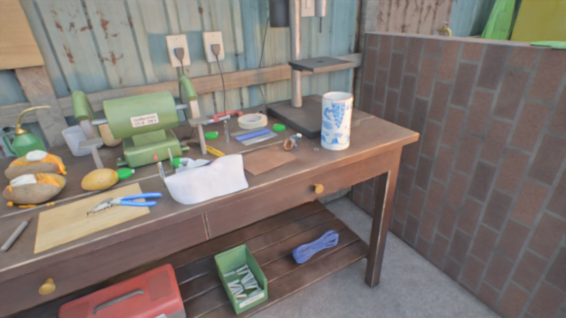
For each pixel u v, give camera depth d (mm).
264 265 1420
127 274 1399
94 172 827
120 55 1165
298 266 1399
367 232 1864
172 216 737
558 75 944
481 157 1230
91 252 700
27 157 899
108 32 1117
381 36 1520
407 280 1538
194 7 1223
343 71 1732
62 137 1133
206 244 1553
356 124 1177
